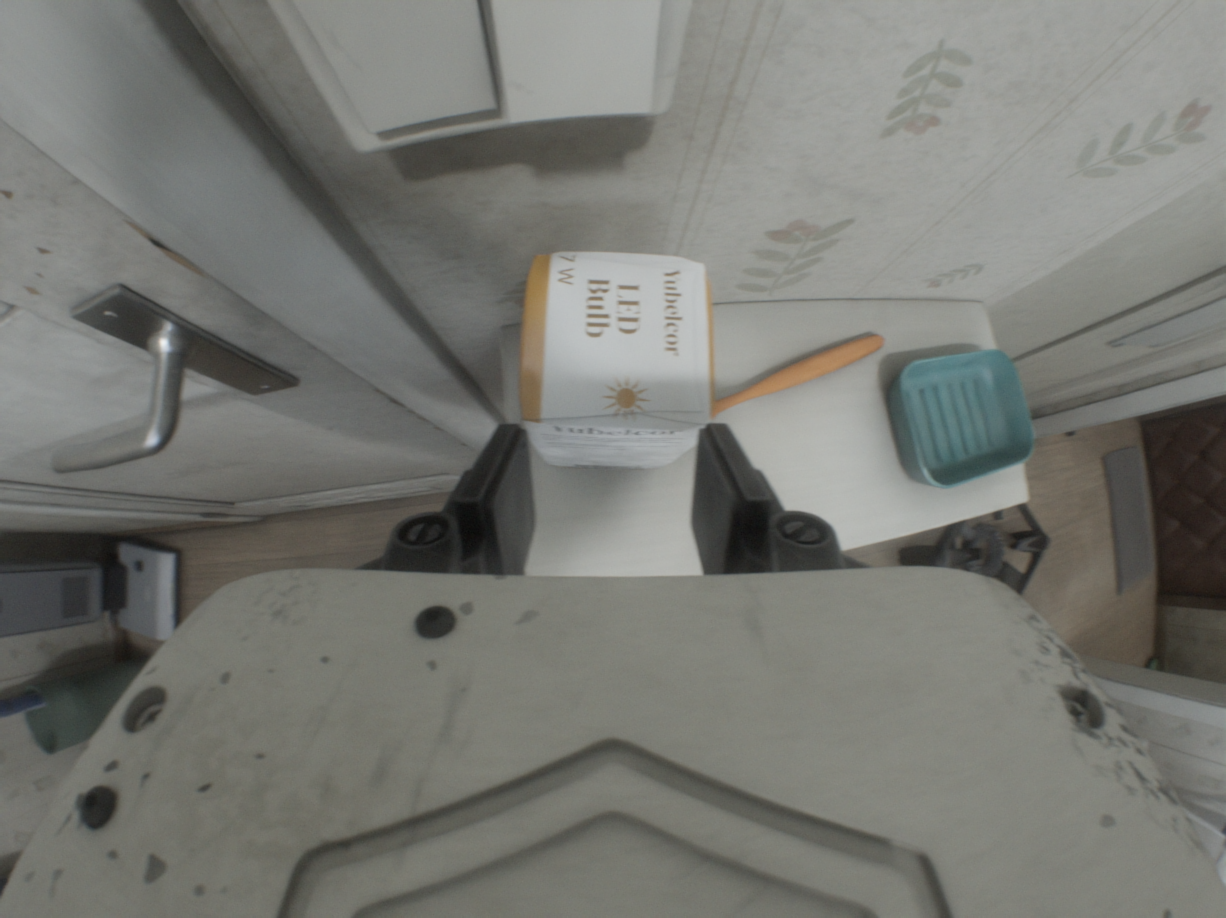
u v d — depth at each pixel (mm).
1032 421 1229
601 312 137
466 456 676
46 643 696
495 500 82
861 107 112
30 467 301
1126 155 104
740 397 241
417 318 224
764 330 262
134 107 53
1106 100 81
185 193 85
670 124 122
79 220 81
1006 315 390
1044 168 127
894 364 265
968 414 261
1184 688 630
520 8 57
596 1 58
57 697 598
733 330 261
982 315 277
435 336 252
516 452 100
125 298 124
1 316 97
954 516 255
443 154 120
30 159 51
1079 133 101
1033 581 1235
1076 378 800
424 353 243
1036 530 1085
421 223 151
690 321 138
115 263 108
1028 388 866
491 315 240
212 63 60
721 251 205
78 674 722
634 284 139
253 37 60
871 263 223
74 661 784
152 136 63
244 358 212
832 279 242
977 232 186
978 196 155
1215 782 426
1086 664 1026
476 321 244
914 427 257
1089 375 759
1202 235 177
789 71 100
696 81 105
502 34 61
